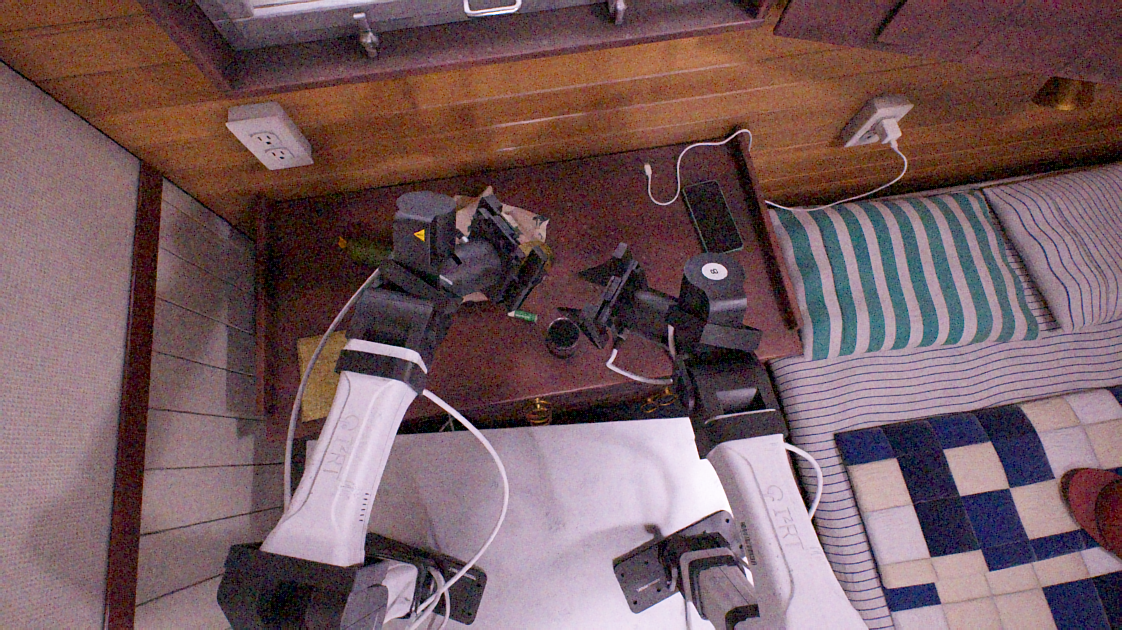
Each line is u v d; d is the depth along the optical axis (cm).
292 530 36.0
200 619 75.4
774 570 37.6
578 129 88.9
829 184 128.7
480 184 95.7
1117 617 100.8
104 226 69.2
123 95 65.7
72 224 64.2
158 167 80.3
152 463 71.0
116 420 66.1
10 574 50.7
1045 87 85.2
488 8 61.1
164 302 78.3
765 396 45.6
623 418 166.0
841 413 114.7
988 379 116.1
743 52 77.1
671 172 96.3
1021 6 53.9
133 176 76.0
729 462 42.9
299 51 61.2
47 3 52.8
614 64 75.0
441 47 61.3
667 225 93.1
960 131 112.9
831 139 107.0
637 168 96.6
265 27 56.8
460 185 95.6
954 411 114.0
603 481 79.3
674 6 63.1
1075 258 114.7
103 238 68.7
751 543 40.5
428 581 63.8
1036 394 115.0
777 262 87.9
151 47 59.7
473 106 78.8
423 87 73.1
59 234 62.1
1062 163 140.9
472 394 84.3
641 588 74.0
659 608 74.2
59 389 59.0
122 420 66.5
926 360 117.4
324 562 35.1
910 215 116.5
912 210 117.3
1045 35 56.4
